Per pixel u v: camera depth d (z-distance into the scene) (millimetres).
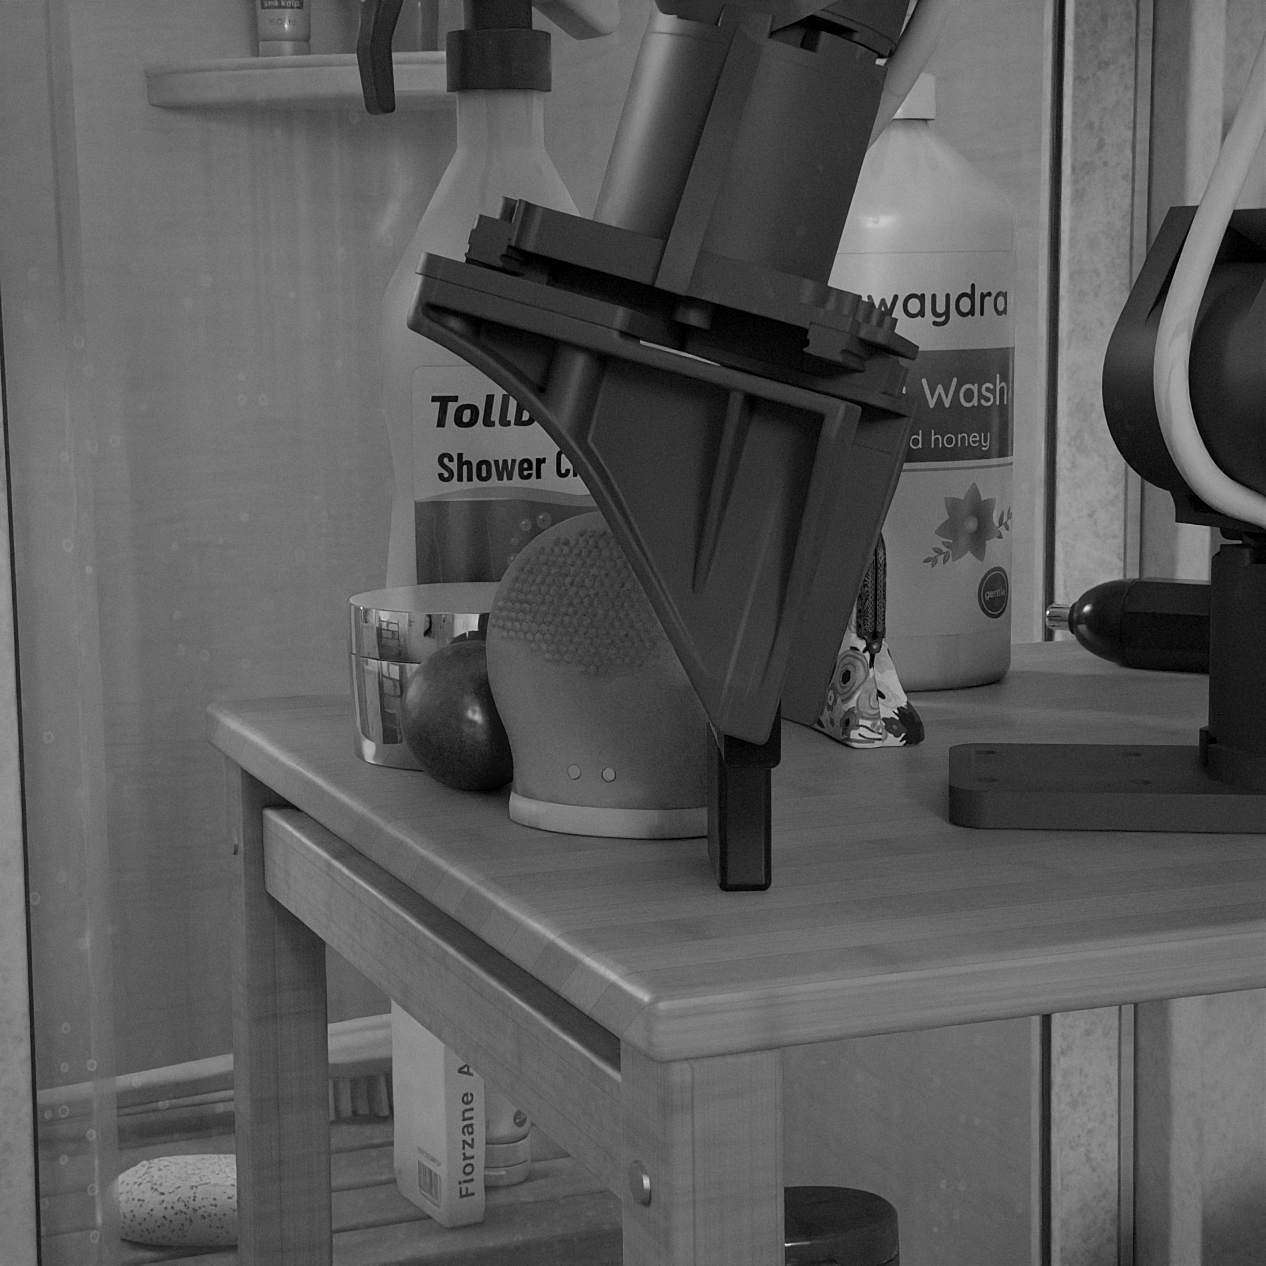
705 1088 559
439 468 856
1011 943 582
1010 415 924
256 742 851
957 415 907
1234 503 679
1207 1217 1139
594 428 594
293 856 864
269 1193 921
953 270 899
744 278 586
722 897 626
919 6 619
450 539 858
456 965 706
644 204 602
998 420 917
